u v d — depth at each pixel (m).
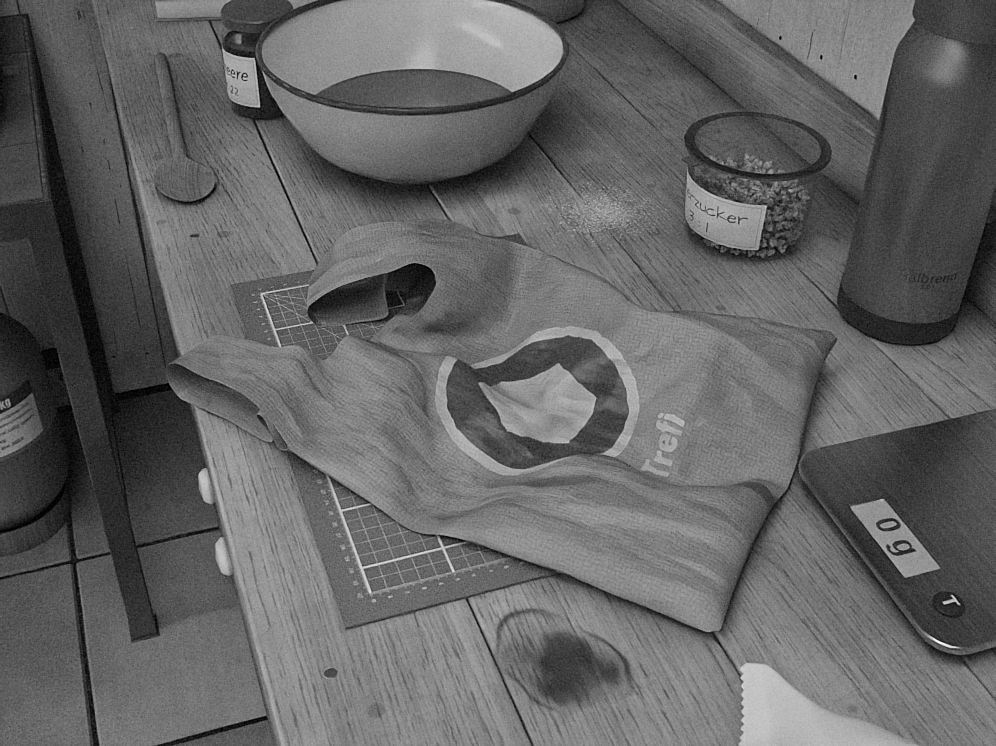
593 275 0.843
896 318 0.866
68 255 1.982
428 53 1.160
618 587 0.667
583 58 1.290
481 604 0.678
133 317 2.140
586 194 1.051
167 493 2.031
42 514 1.988
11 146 1.428
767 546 0.717
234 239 0.984
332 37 1.131
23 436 1.794
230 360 0.783
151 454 2.109
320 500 0.739
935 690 0.635
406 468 0.740
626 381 0.796
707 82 1.240
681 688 0.634
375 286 0.909
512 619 0.670
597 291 0.830
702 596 0.655
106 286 2.084
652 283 0.945
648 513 0.691
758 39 1.155
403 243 0.850
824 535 0.725
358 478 0.730
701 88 1.229
